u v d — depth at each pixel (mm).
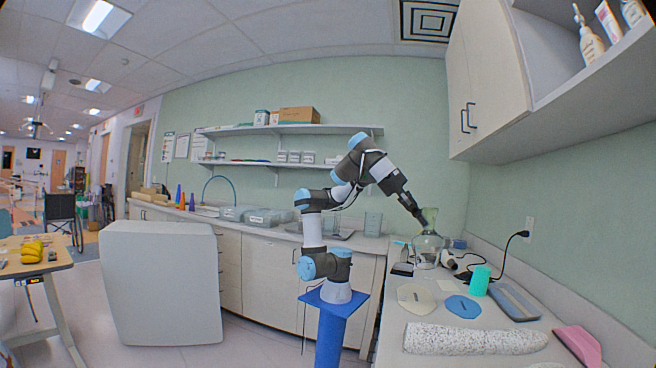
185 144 2493
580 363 154
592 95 172
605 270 228
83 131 4387
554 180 541
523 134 499
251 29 1486
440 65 1631
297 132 1956
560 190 501
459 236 1625
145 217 2075
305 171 2012
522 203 781
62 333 536
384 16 1244
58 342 520
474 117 732
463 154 959
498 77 481
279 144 2074
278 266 1543
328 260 771
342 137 1910
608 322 146
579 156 390
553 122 349
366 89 1839
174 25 1252
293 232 1553
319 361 828
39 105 1623
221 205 2282
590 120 244
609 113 172
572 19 204
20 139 2973
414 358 365
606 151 257
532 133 467
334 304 791
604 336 139
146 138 5800
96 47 1124
